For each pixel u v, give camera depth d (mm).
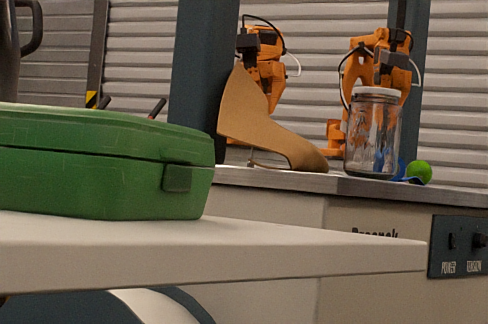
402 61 1828
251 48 1765
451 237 1925
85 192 662
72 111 670
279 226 854
